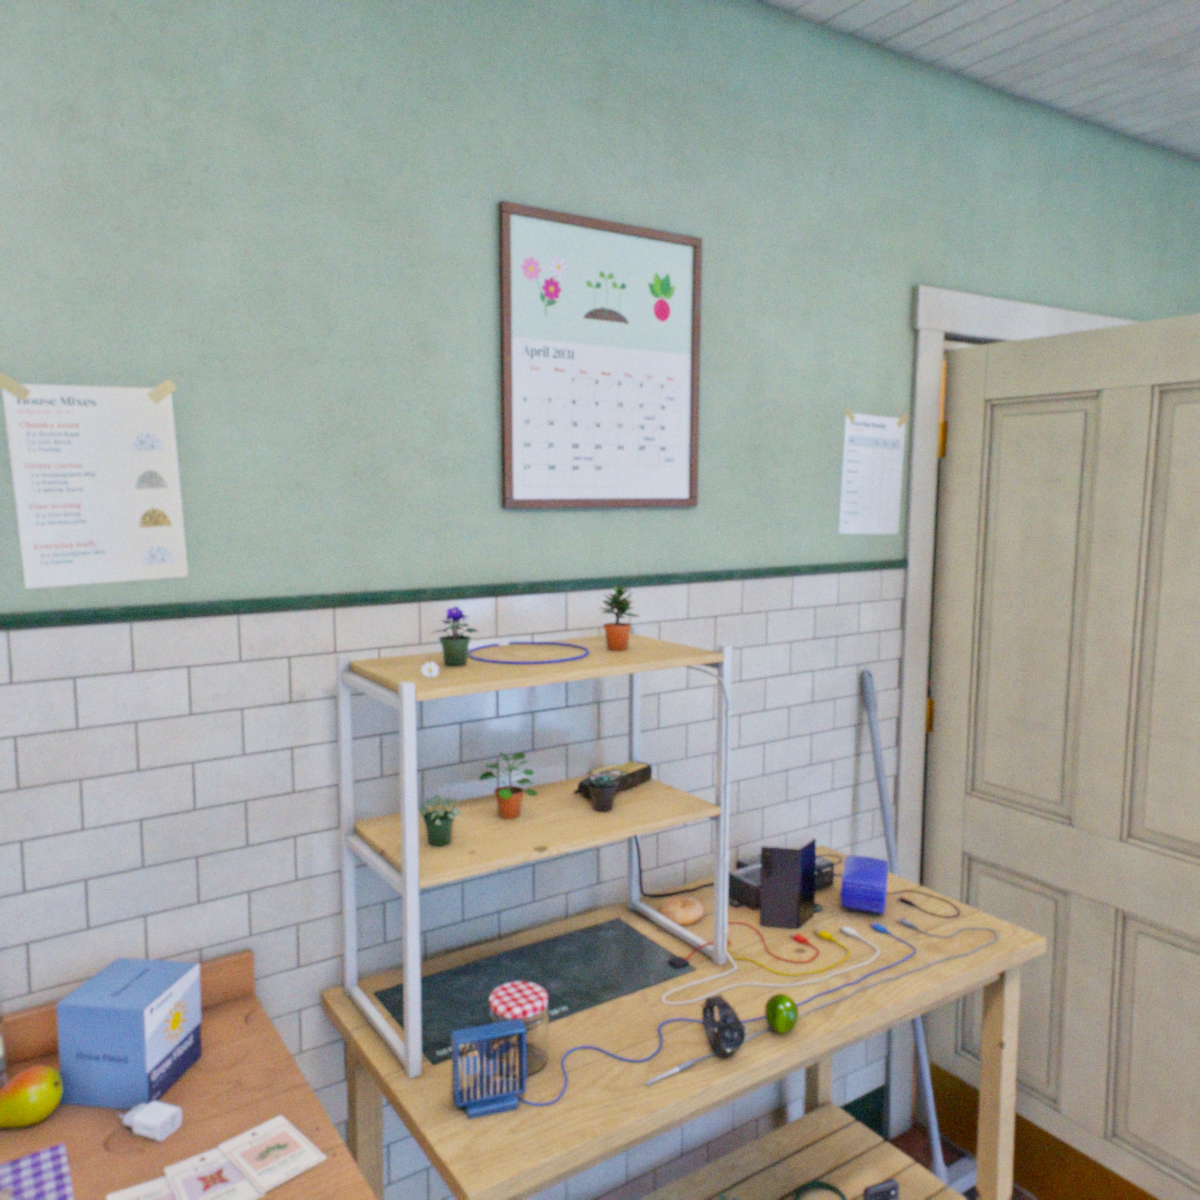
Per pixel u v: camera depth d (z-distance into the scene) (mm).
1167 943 2072
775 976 1671
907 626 2417
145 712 1460
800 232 2103
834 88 2114
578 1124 1287
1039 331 2586
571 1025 1518
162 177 1406
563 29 1737
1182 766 2018
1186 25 2103
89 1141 1234
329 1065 1685
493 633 1777
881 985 1645
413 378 1645
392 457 1638
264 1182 1153
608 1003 1582
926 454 2389
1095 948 2190
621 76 1813
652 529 1962
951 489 2416
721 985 1639
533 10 1701
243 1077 1358
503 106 1688
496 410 1738
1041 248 2584
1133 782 2109
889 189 2242
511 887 1856
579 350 1817
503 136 1693
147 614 1438
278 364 1519
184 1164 1186
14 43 1297
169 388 1436
